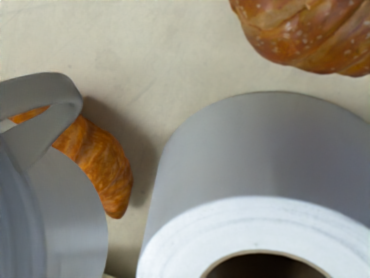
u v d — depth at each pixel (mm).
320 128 526
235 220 487
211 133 543
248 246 494
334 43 474
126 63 574
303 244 484
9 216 149
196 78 566
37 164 171
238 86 562
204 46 552
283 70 547
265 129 524
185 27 548
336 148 514
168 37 555
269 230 485
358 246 476
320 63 488
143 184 626
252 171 494
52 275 155
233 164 505
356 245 476
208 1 534
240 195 480
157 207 534
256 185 483
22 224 149
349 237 474
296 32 471
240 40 543
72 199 209
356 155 517
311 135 519
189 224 497
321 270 491
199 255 508
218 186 494
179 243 507
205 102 575
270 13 477
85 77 588
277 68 548
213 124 550
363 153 523
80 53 578
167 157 574
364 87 540
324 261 487
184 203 503
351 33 471
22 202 149
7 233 143
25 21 576
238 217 485
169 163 561
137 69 574
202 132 551
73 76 590
